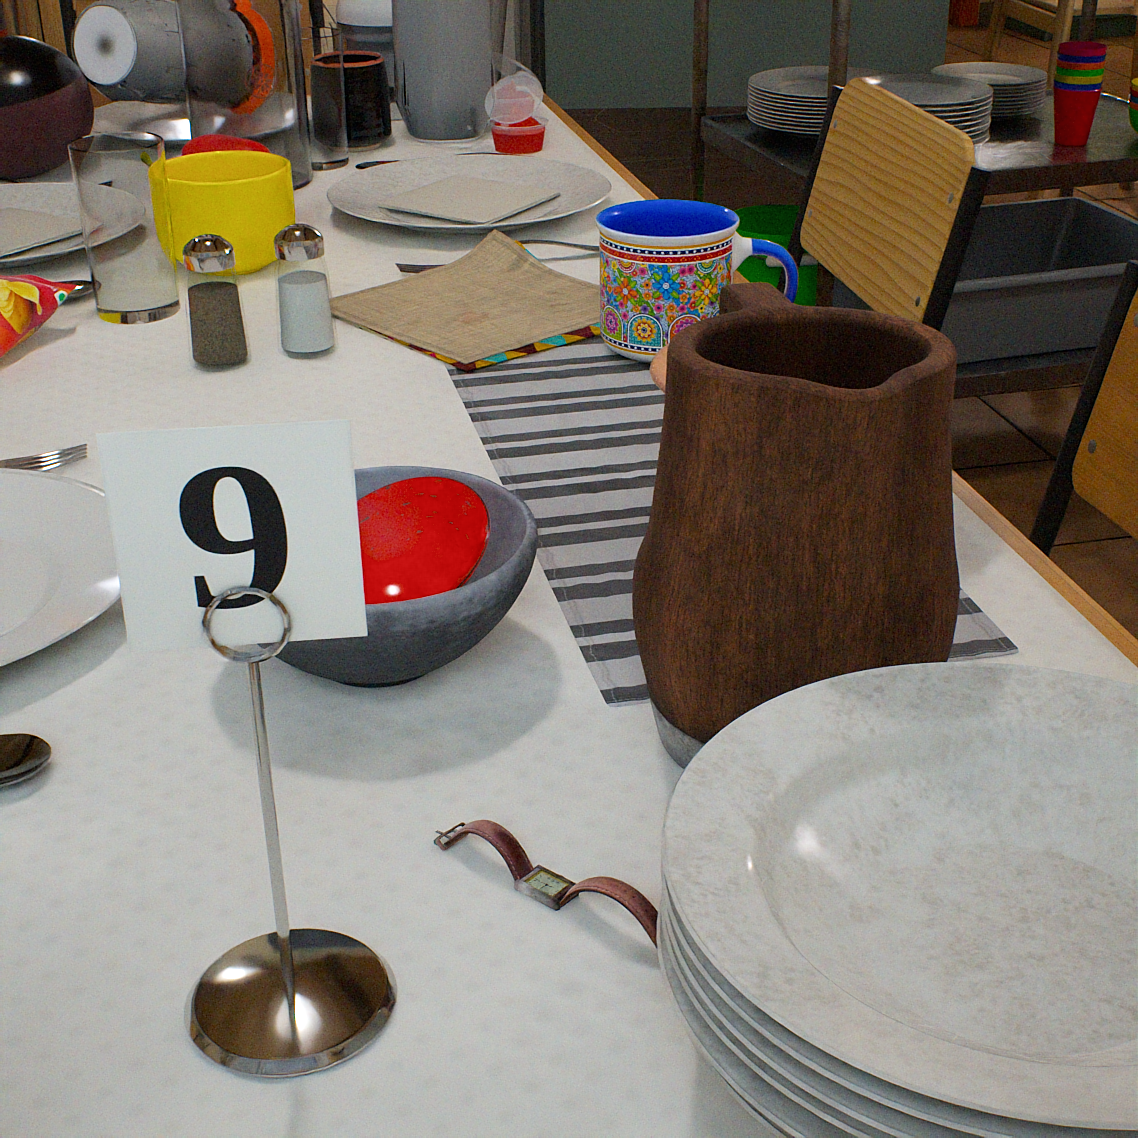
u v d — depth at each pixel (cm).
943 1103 41.4
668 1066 52.8
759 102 261.8
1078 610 79.5
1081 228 293.4
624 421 101.4
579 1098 51.6
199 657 76.4
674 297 106.5
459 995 55.8
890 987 48.8
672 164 403.4
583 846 63.2
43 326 119.2
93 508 86.8
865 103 155.6
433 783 67.0
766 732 55.3
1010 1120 40.8
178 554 47.4
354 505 47.4
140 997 55.9
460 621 68.7
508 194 145.8
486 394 105.8
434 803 65.8
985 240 291.9
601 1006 55.3
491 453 97.2
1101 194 436.6
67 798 66.4
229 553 47.6
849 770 55.4
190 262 107.3
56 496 88.4
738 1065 46.0
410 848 63.2
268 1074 52.3
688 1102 51.4
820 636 60.3
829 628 60.2
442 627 68.4
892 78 249.9
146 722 71.4
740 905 47.6
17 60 151.7
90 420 102.8
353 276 129.1
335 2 757.8
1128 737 55.4
